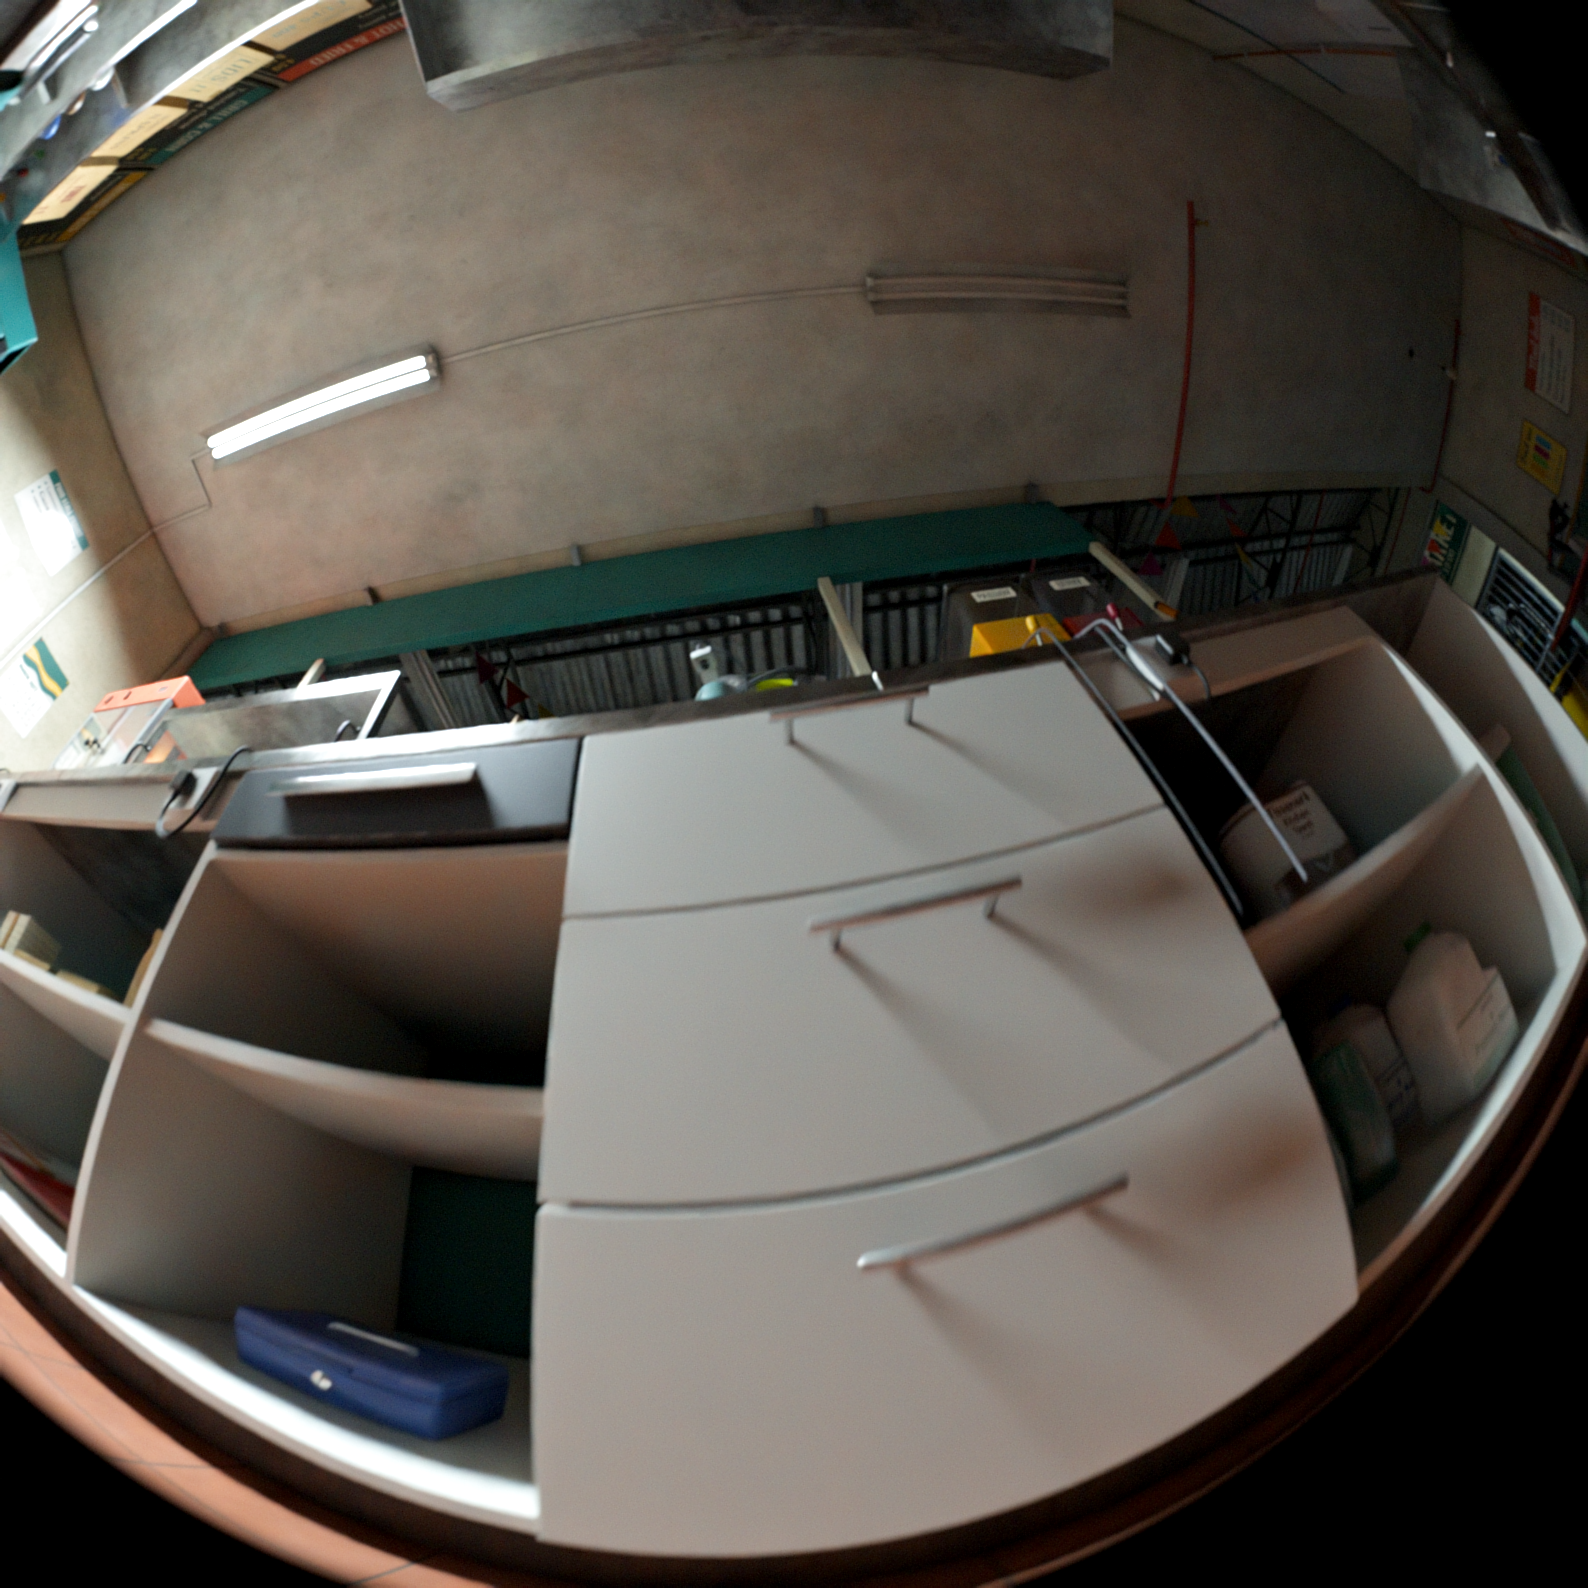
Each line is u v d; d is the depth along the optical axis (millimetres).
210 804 679
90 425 1883
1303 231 1471
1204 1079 245
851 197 1772
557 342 2081
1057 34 833
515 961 715
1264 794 823
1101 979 342
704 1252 250
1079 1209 191
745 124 1618
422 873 595
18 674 1476
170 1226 282
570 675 5482
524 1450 167
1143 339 1995
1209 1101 230
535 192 1744
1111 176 1587
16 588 1486
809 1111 324
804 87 1524
